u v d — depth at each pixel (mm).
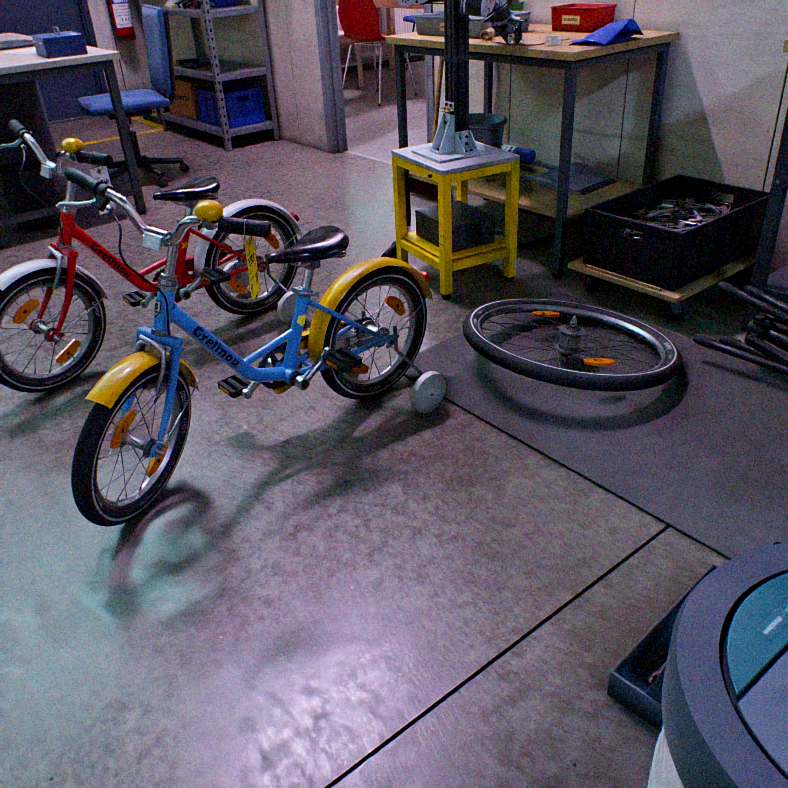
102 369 2439
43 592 1595
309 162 4588
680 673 518
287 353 1933
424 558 1624
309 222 3608
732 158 2764
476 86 3612
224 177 4392
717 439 1925
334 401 2195
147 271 2392
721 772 460
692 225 2634
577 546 1631
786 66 2509
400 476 1874
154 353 1659
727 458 1855
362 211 3711
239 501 1823
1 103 4429
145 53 6295
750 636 538
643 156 3046
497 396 2158
